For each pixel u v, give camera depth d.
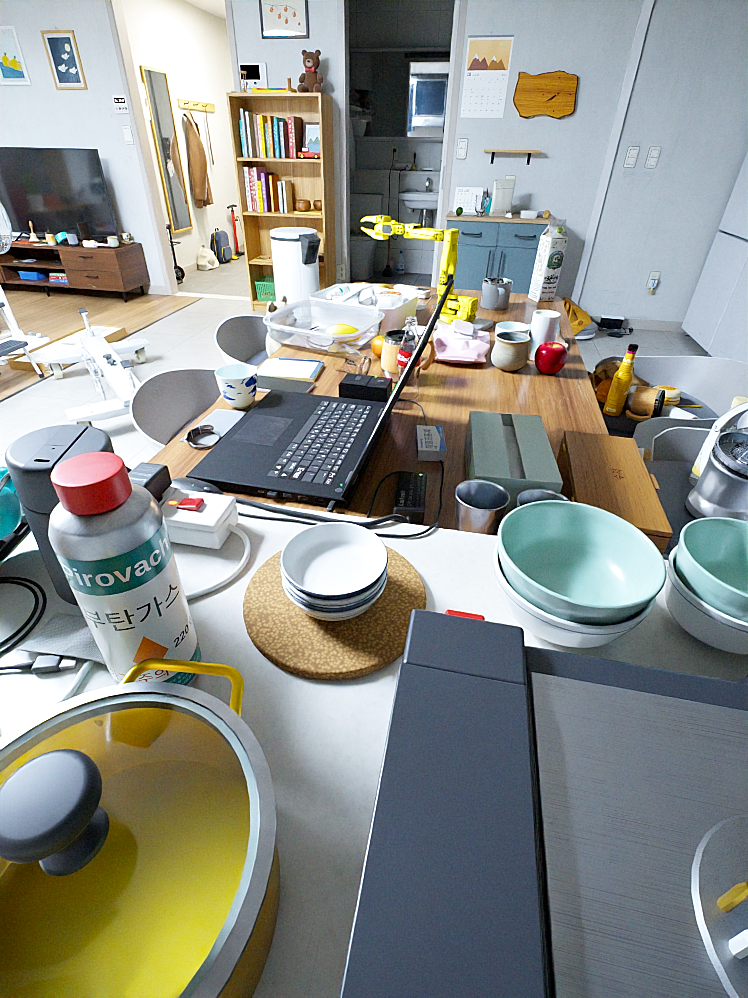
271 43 3.520
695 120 3.293
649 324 4.030
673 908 0.236
